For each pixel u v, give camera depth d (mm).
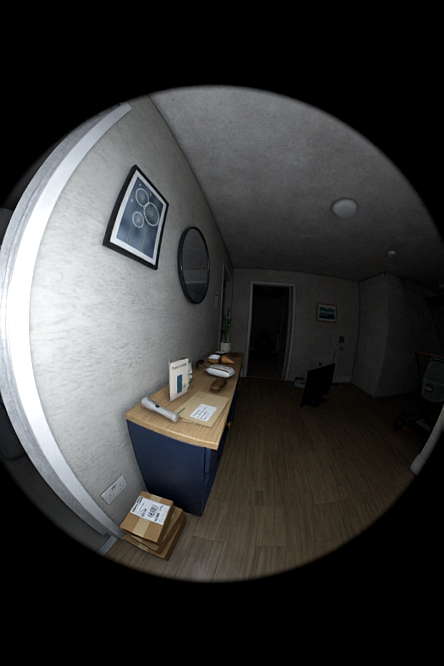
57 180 112
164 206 569
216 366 967
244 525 419
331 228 1159
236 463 977
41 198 104
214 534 364
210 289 1569
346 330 2544
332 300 2597
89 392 347
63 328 269
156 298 682
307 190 771
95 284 354
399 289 1394
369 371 1949
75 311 301
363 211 690
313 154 406
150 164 386
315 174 574
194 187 850
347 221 934
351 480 516
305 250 1846
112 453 391
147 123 215
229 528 405
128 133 191
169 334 835
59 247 212
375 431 925
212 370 943
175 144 459
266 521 427
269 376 3242
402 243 700
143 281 573
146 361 643
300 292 2778
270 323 6119
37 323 195
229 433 1390
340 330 2586
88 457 285
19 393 133
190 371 828
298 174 636
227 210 1277
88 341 351
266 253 2222
